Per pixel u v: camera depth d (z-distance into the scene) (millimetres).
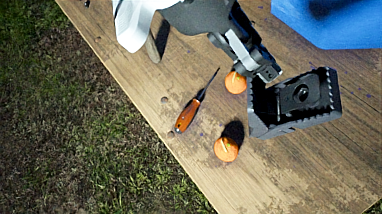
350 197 562
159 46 797
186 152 674
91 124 1439
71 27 1713
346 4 547
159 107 732
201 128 684
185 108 692
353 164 580
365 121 601
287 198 588
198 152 667
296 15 652
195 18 311
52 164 1417
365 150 583
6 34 1837
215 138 668
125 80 788
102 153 1361
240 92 673
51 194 1355
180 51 774
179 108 717
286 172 605
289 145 622
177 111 715
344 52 659
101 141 1347
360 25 583
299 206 578
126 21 314
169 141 694
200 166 655
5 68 1733
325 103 373
